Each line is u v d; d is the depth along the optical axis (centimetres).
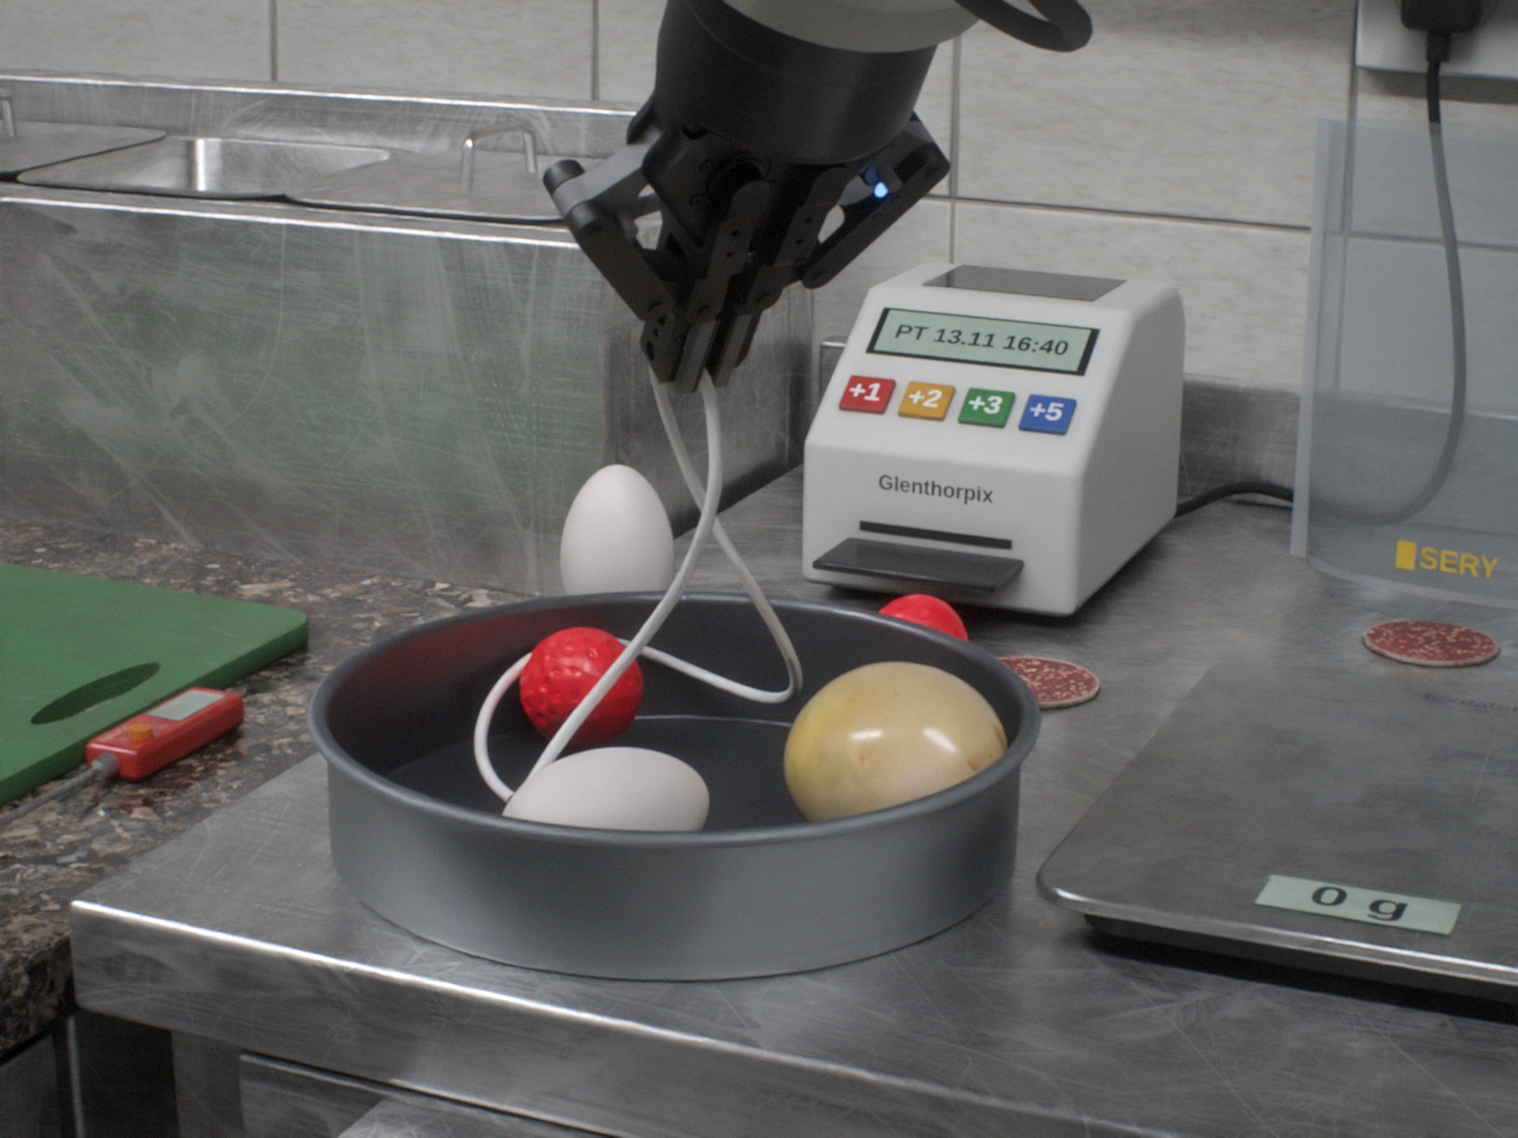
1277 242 132.9
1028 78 135.7
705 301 81.9
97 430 133.3
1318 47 129.5
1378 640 113.4
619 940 81.5
